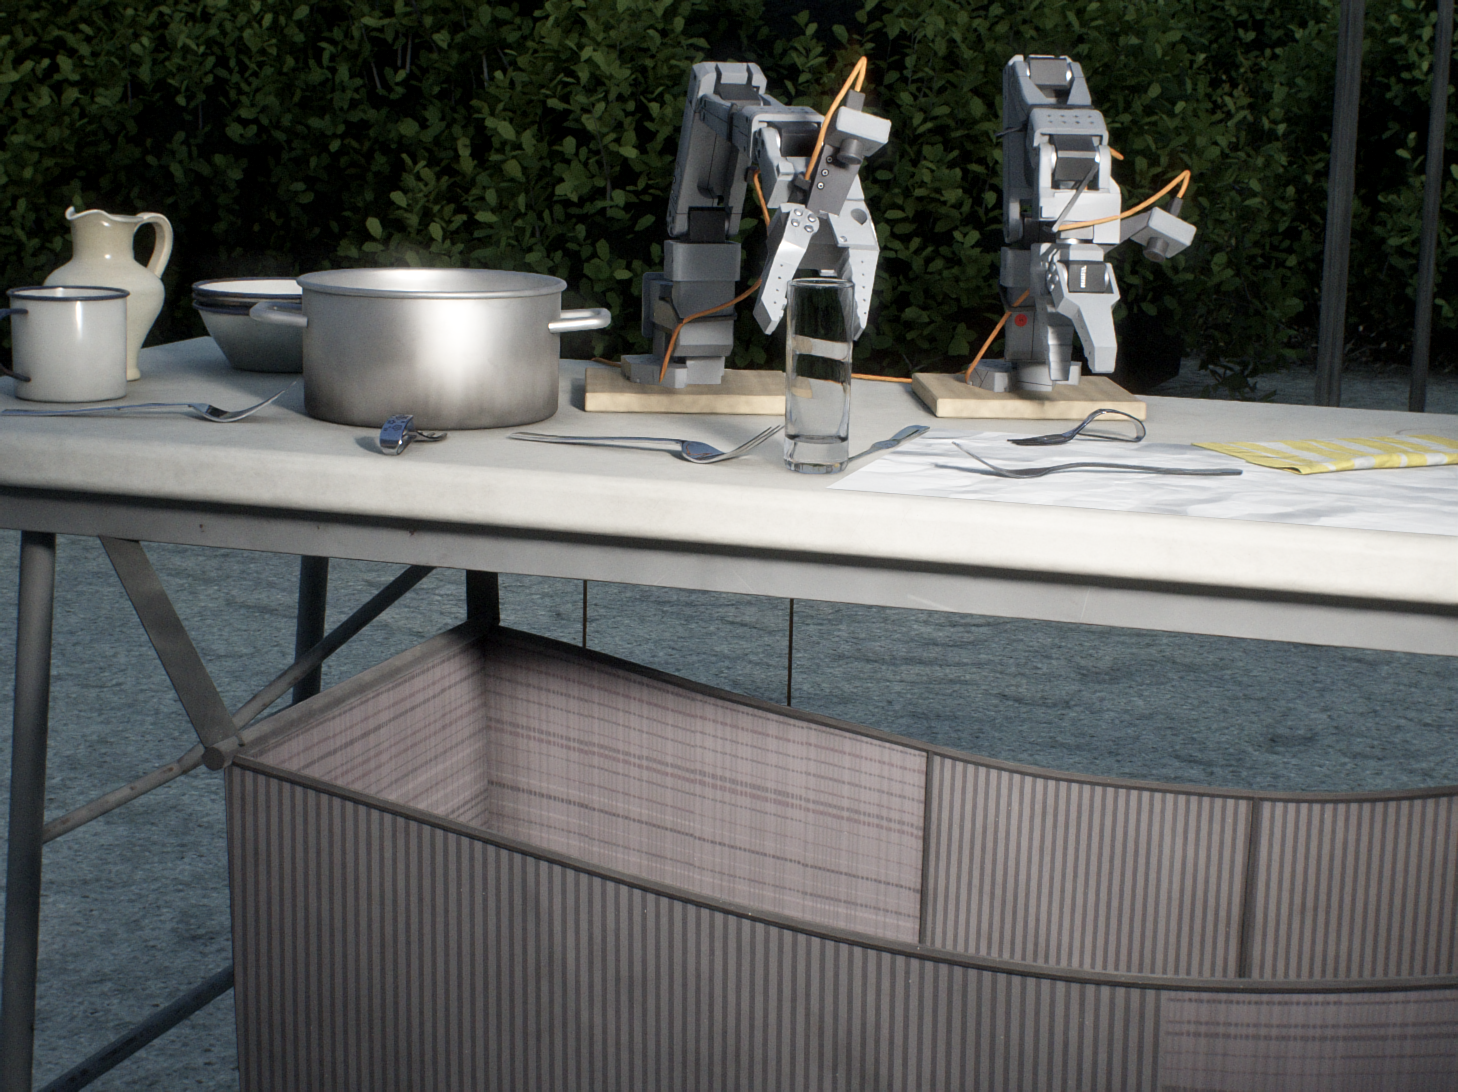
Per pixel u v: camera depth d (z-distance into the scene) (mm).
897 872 1984
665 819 2033
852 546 1696
